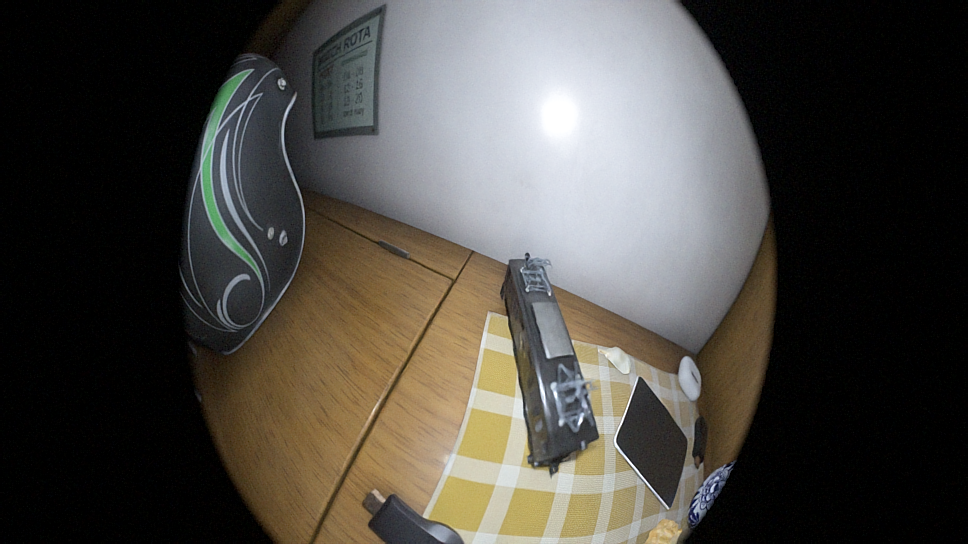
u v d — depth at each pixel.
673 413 0.113
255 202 0.079
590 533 0.059
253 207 0.078
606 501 0.074
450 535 0.060
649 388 0.131
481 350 0.160
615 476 0.087
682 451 0.073
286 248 0.141
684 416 0.105
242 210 0.065
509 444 0.112
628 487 0.077
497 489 0.090
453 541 0.058
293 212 0.144
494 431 0.117
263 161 0.078
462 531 0.068
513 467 0.101
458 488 0.088
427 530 0.060
